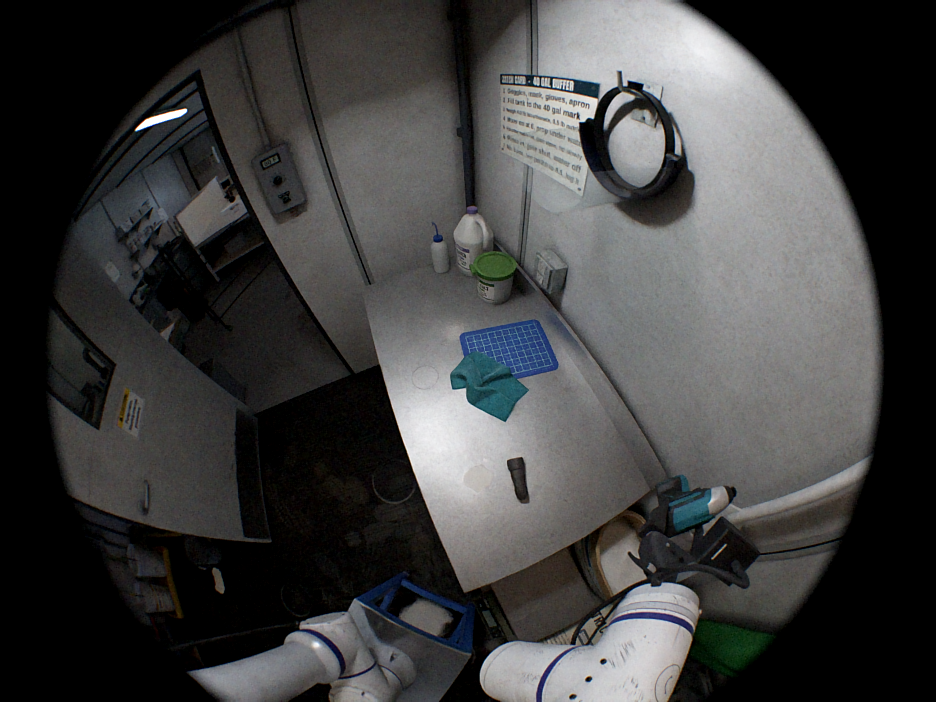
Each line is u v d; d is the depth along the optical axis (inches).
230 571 42.31
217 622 30.48
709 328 14.90
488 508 26.30
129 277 59.93
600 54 10.05
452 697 28.15
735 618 9.42
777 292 8.43
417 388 34.46
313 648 11.77
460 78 25.32
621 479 26.42
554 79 15.72
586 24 8.31
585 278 27.91
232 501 43.12
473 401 32.63
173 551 40.24
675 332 18.47
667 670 2.70
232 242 110.35
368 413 69.28
